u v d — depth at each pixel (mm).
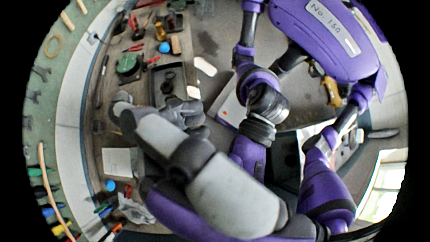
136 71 519
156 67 519
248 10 321
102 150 459
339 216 76
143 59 548
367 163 425
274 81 303
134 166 399
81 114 376
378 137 526
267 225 59
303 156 651
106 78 503
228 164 77
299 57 442
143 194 75
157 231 446
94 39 326
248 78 307
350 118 278
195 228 61
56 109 168
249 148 231
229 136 1480
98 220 286
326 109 1828
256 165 235
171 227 63
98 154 451
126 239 356
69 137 273
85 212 226
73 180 238
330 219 86
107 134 475
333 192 116
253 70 296
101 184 430
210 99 1504
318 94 1833
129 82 519
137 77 515
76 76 295
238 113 1234
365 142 787
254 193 68
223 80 1560
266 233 58
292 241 51
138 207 437
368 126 964
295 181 899
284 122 1614
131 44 548
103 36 434
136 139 79
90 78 419
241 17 1831
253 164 231
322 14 144
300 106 1702
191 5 1734
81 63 309
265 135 229
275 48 1804
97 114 474
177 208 67
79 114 359
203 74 1534
